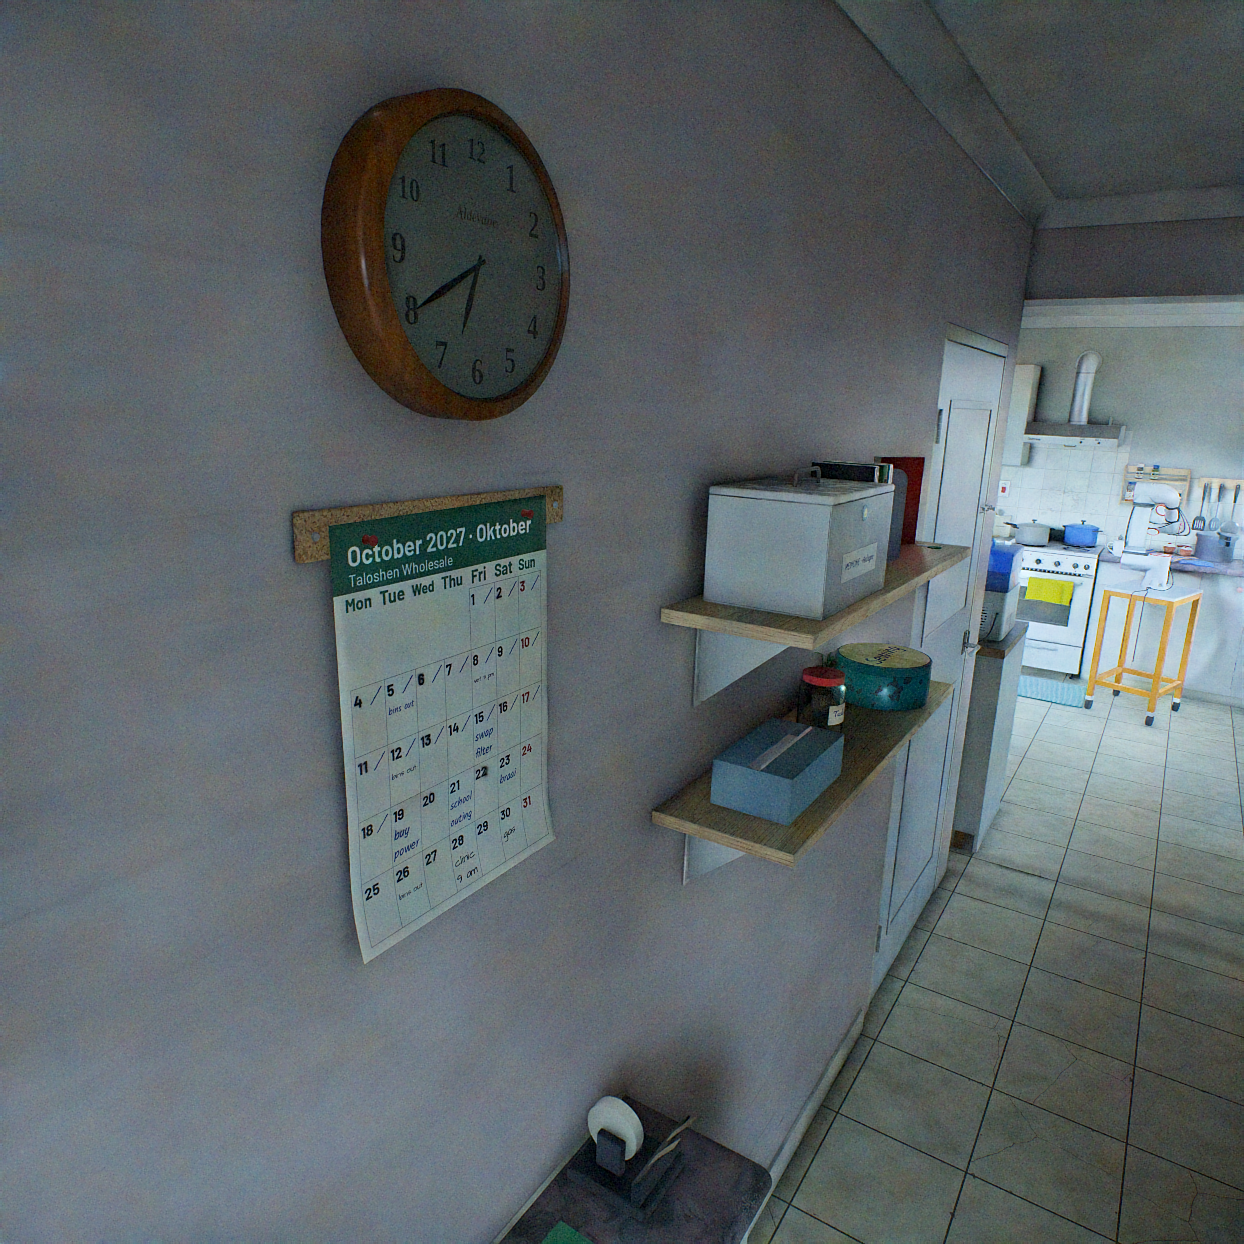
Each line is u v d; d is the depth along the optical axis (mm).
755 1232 1986
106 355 544
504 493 870
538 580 936
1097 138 2210
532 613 936
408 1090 905
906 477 1606
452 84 741
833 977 2304
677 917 1404
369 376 717
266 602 669
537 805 997
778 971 1896
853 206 1552
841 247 1535
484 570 860
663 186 1034
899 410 1986
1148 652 5903
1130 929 3210
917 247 1904
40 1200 595
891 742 1548
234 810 674
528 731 962
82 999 597
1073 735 5127
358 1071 838
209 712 643
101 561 561
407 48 696
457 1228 1021
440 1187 979
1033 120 2091
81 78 508
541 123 841
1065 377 6358
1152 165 2430
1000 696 3585
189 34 555
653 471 1120
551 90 845
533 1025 1090
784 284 1361
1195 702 5802
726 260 1192
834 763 1367
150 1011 642
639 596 1140
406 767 811
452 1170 994
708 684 1307
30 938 561
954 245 2154
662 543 1169
